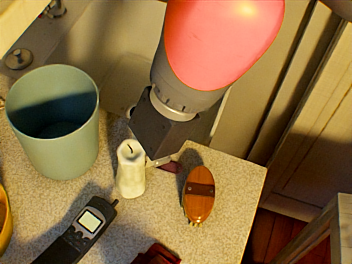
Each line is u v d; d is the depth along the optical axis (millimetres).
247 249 1598
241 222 692
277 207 1644
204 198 666
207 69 445
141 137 598
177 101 499
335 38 984
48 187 695
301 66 1149
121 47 1338
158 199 703
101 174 719
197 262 647
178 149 615
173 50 450
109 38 1231
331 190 1424
